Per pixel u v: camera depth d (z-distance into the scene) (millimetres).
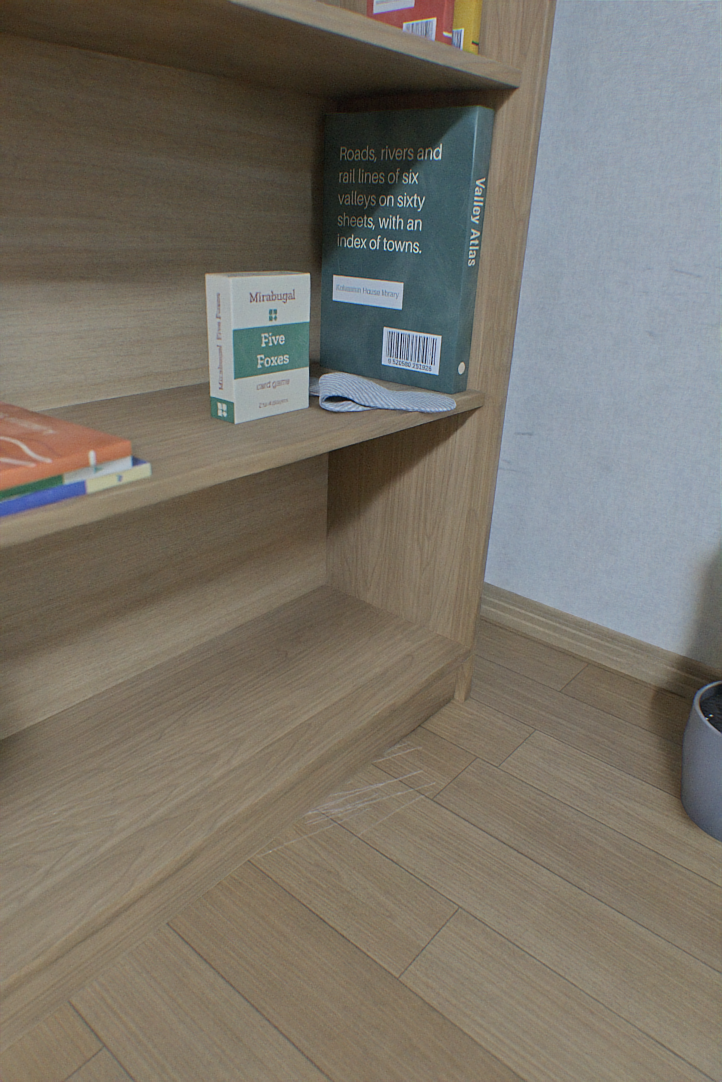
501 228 793
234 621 1012
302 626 1026
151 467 570
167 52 640
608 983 658
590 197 952
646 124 886
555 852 793
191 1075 575
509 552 1192
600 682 1089
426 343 843
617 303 969
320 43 579
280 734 813
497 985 653
